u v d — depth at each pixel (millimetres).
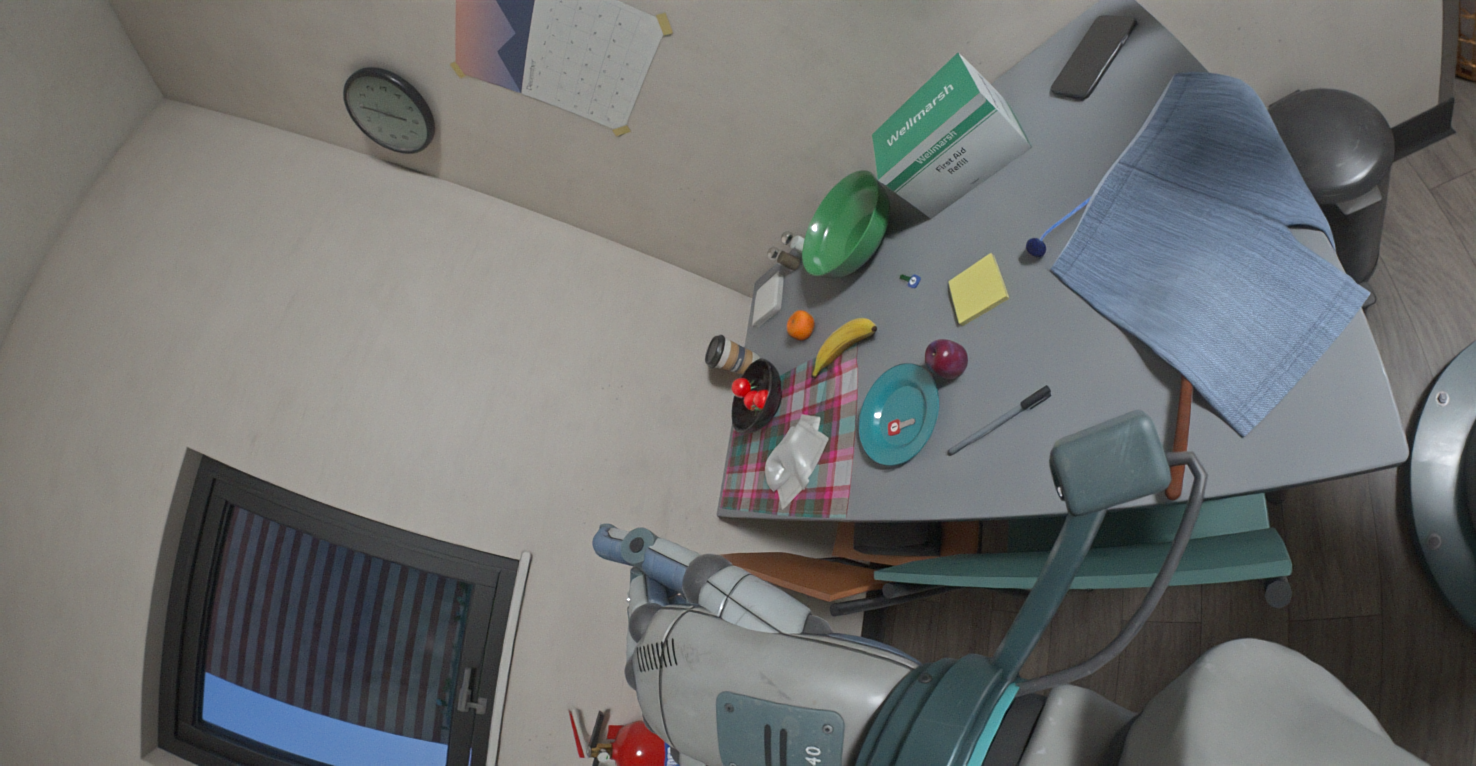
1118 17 330
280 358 686
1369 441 110
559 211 1076
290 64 567
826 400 757
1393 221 248
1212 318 233
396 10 511
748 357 1045
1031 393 405
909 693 87
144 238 502
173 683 384
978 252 525
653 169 903
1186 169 267
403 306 862
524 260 1040
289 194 747
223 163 645
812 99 680
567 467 966
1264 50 279
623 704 858
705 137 802
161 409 498
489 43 604
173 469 493
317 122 745
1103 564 277
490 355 943
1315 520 359
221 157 642
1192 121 256
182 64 458
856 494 613
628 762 695
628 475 1031
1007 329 455
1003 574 336
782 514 767
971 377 488
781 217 994
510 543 857
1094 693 71
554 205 1054
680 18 563
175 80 490
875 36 542
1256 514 296
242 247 664
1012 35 471
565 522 929
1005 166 506
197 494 551
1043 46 459
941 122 477
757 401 878
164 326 526
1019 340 436
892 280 685
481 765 707
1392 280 261
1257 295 202
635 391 1098
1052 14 416
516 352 976
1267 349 192
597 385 1054
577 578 905
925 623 1130
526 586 846
